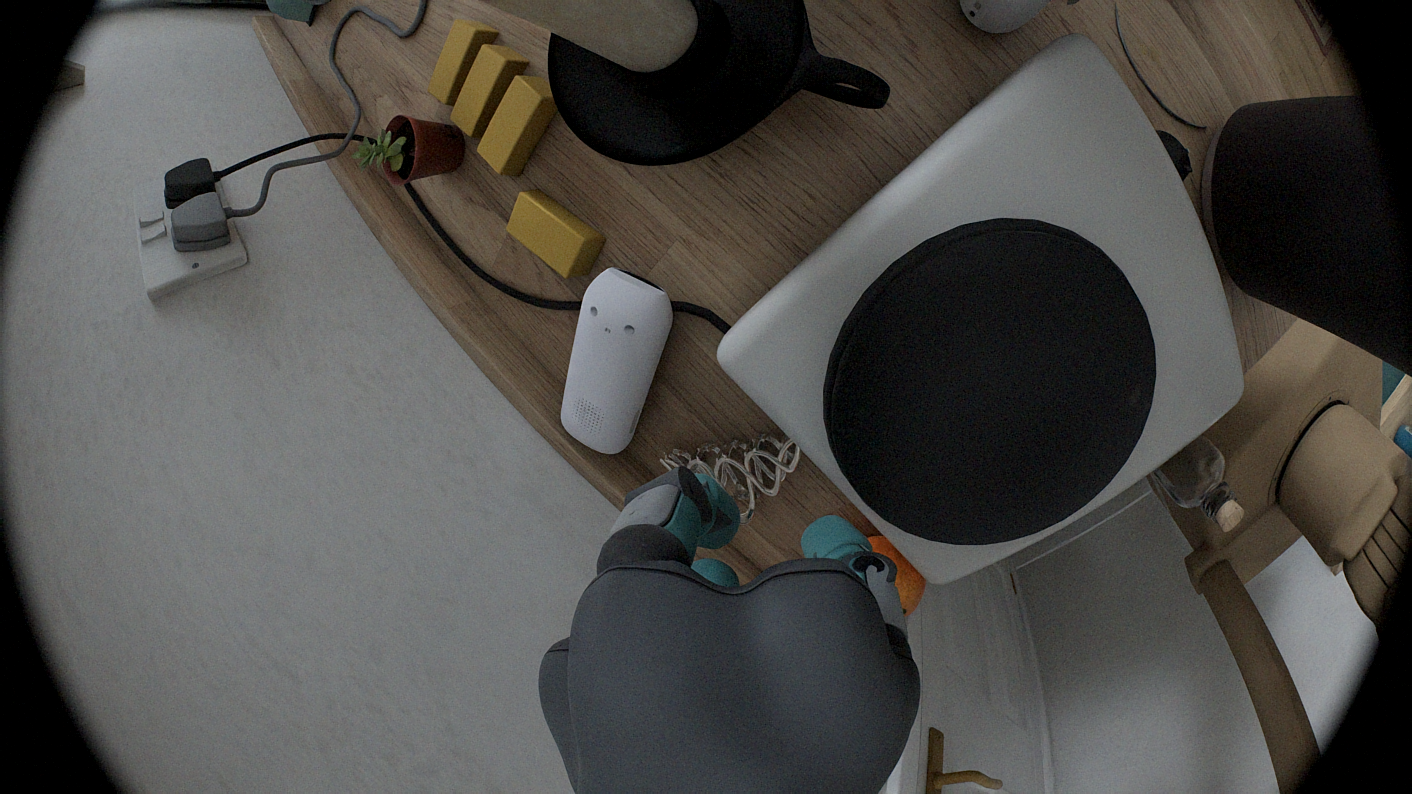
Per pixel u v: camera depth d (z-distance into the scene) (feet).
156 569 0.200
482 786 0.391
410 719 0.399
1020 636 2.628
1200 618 1.384
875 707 0.189
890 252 0.452
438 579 0.592
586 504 0.926
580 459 0.927
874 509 0.578
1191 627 1.416
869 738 0.174
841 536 0.506
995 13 0.309
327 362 0.638
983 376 0.441
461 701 0.478
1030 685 2.187
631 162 0.570
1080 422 0.404
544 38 0.620
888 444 0.523
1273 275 0.201
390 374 0.745
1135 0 0.226
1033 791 1.275
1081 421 0.403
